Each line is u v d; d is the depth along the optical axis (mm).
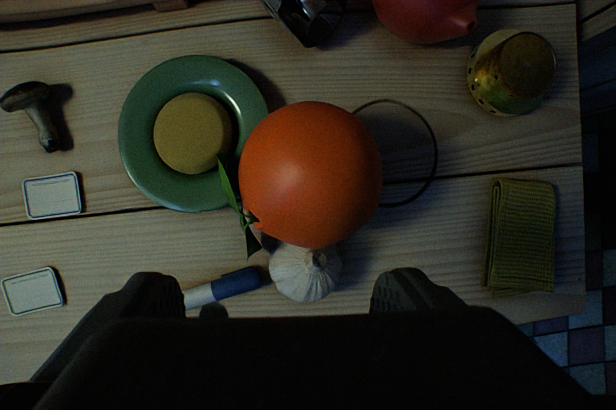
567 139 288
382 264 289
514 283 278
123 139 253
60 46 269
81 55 266
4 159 269
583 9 303
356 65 276
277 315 288
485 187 288
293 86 275
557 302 299
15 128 267
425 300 74
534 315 299
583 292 300
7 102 235
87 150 272
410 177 284
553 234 275
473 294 294
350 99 278
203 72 254
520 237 276
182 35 268
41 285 277
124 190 275
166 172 261
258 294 286
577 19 310
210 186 261
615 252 1168
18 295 276
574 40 282
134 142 255
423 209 287
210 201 260
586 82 501
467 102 282
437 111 281
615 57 369
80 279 279
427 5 219
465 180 287
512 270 278
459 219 289
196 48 270
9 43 262
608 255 1168
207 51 270
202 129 248
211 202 260
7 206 272
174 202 259
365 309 291
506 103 268
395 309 84
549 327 1177
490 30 278
